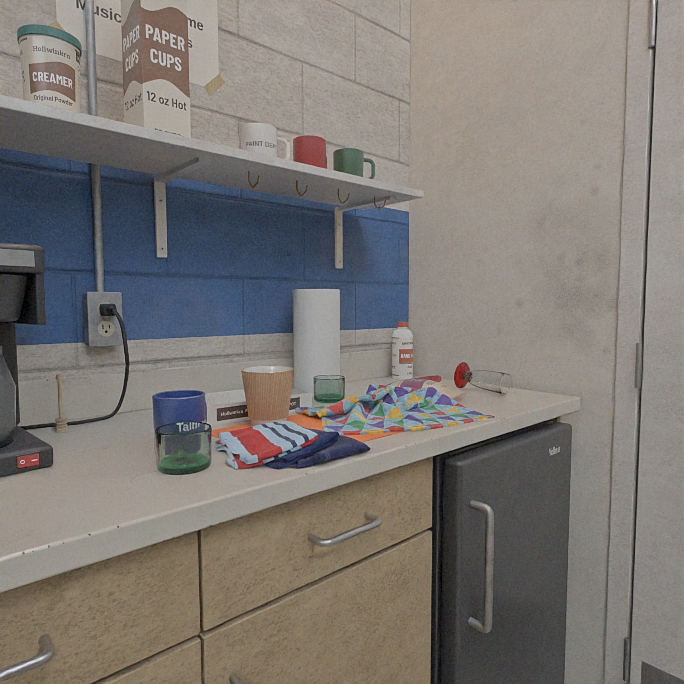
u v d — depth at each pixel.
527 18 1.414
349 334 1.611
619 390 1.279
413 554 0.949
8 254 0.701
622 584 1.297
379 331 1.700
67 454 0.822
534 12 1.398
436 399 1.181
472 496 0.999
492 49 1.498
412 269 1.766
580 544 1.378
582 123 1.318
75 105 0.888
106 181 1.109
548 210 1.397
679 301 1.178
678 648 1.216
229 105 1.294
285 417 0.999
